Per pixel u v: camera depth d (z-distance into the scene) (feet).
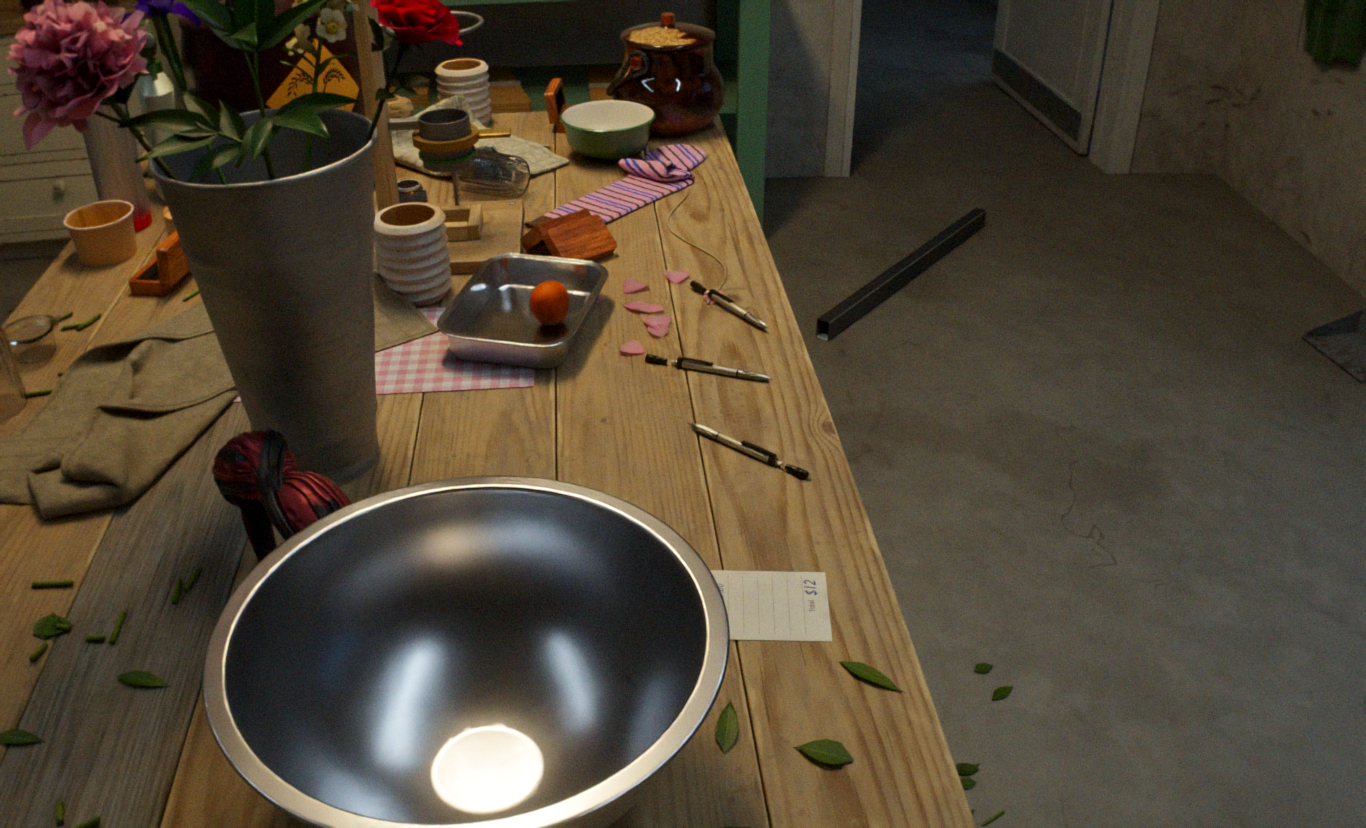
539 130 6.374
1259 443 8.997
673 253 5.031
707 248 5.073
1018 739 6.514
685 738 2.189
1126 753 6.398
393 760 2.679
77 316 4.615
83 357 4.205
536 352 4.154
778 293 4.715
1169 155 13.832
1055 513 8.267
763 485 3.632
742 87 11.014
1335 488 8.479
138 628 3.082
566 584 2.915
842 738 2.775
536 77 12.129
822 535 3.425
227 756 2.138
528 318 4.528
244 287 3.113
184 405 3.986
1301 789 6.114
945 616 7.387
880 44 18.618
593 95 11.460
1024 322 10.663
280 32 2.664
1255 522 8.146
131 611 3.139
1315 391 9.664
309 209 3.026
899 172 13.792
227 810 2.580
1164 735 6.498
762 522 3.478
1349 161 11.248
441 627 2.914
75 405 4.024
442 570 2.922
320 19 3.412
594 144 5.779
